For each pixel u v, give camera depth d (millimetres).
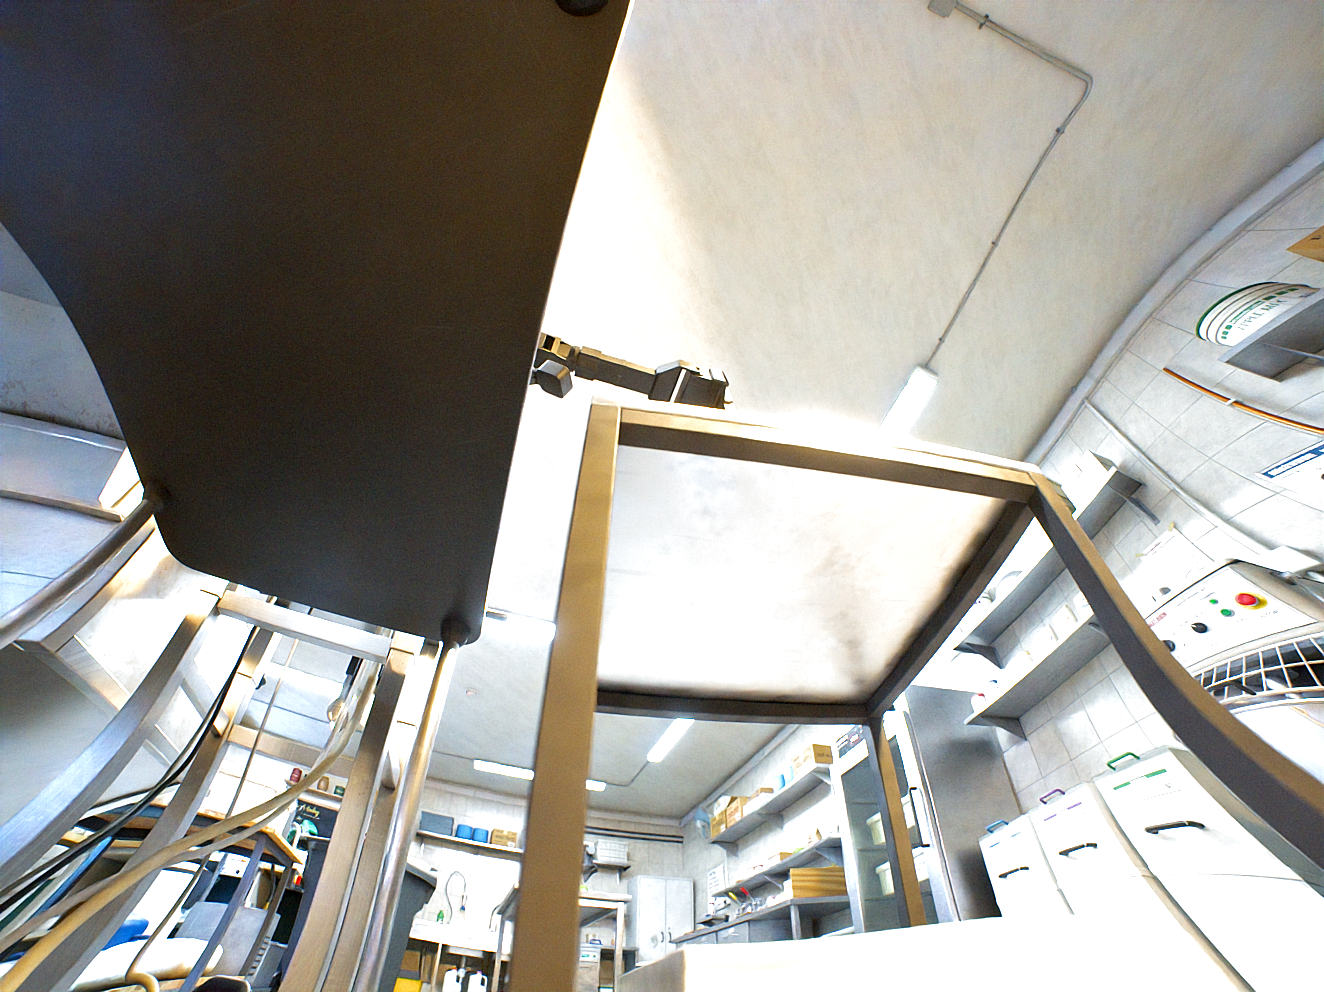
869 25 1660
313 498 647
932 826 2161
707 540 555
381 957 458
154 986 533
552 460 3131
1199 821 1346
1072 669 2274
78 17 332
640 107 1942
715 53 1780
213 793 1913
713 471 499
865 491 510
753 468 496
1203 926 1321
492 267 466
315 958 512
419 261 460
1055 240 2142
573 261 2395
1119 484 2151
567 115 380
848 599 613
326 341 509
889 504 519
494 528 673
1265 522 1684
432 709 696
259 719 5725
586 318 2579
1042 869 1704
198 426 573
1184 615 1445
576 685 260
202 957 1565
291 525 680
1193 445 1937
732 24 1698
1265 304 1670
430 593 759
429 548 700
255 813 608
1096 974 226
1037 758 2369
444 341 513
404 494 641
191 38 331
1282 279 1822
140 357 506
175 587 798
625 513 534
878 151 1995
